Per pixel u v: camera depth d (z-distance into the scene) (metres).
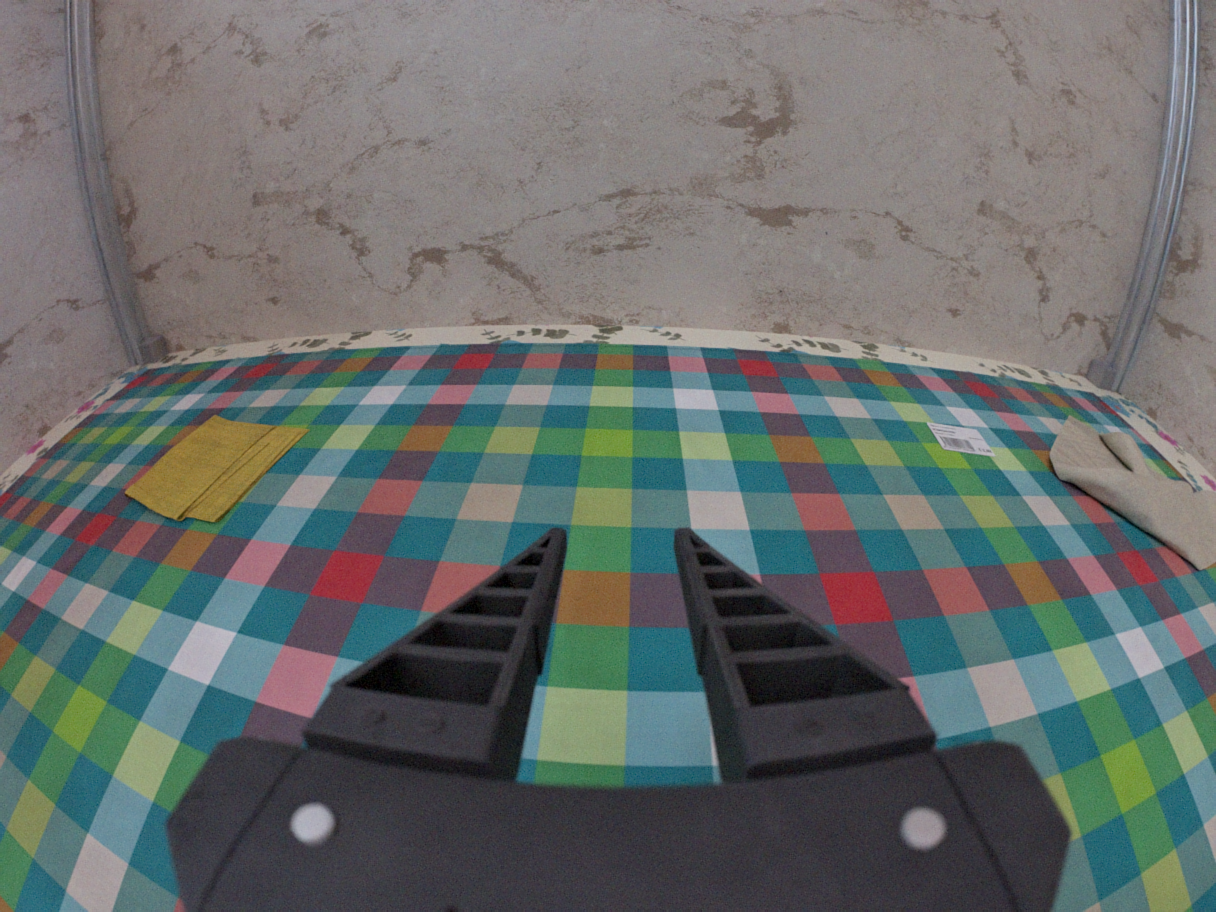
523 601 0.115
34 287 0.359
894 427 0.395
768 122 0.425
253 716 0.182
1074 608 0.218
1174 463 0.350
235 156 0.443
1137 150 0.320
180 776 0.146
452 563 0.273
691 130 0.440
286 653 0.214
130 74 0.335
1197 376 0.347
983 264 0.480
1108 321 0.483
